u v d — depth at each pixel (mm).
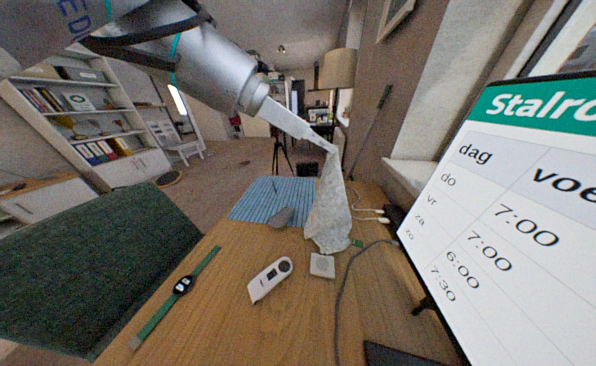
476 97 455
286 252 382
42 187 1293
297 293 299
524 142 117
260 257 372
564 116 99
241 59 158
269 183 713
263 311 275
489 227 137
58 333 351
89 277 401
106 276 430
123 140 1889
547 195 104
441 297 182
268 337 244
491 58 407
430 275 201
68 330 364
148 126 2322
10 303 303
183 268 354
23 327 313
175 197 1743
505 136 129
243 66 158
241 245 406
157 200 567
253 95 184
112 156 1798
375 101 842
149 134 2167
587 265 87
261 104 183
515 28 370
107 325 427
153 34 101
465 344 151
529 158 114
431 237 203
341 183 324
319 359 221
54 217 371
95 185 1842
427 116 514
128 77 2111
